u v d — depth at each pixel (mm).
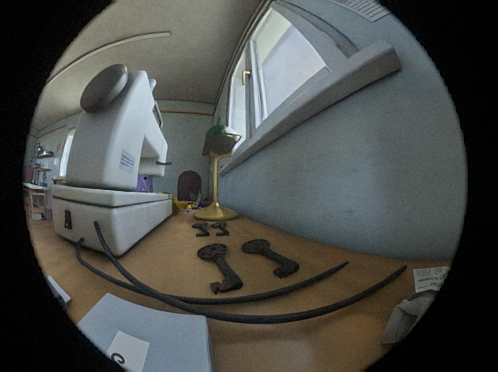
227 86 1111
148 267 92
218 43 883
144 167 349
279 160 320
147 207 192
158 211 262
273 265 126
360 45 63
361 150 127
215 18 523
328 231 176
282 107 320
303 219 234
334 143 172
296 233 248
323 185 195
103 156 89
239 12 471
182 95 1749
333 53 129
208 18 508
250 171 491
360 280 59
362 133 122
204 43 850
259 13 381
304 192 238
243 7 406
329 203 181
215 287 81
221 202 998
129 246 106
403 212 65
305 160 237
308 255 139
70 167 57
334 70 106
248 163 512
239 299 64
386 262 60
